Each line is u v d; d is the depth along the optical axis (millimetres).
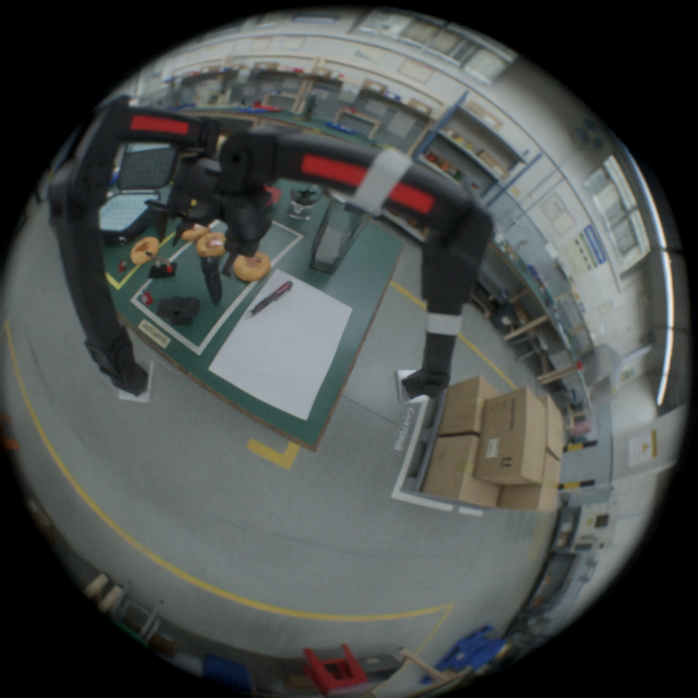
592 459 728
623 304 1153
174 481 764
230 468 916
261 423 391
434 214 158
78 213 57
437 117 1066
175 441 843
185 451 849
